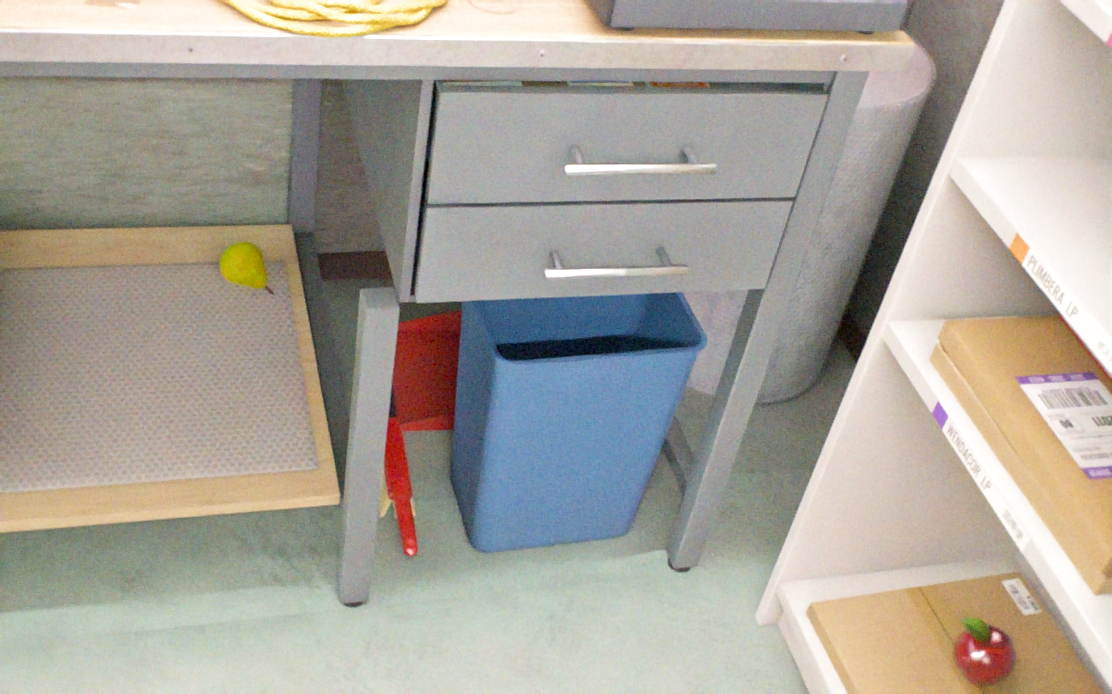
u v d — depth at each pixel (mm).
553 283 1512
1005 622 1826
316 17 1221
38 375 1842
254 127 2129
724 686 1827
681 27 1304
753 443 2212
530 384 1704
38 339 1897
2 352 1865
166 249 2096
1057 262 1275
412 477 2034
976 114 1371
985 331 1470
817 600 1840
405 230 1441
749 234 1538
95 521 1679
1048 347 1465
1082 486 1297
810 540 1806
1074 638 1846
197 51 1189
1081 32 1334
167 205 2184
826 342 2276
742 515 2081
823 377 2374
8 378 1829
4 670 1674
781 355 2222
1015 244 1313
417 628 1821
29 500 1673
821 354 2292
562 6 1327
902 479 1766
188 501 1712
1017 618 1835
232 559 1862
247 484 1750
